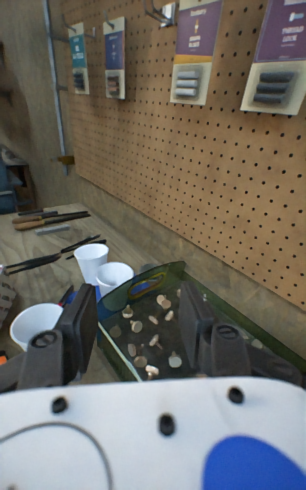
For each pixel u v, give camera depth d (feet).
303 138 1.063
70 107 2.744
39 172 4.861
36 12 2.816
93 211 3.309
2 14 3.721
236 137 1.303
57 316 1.374
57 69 2.847
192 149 1.563
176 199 1.832
